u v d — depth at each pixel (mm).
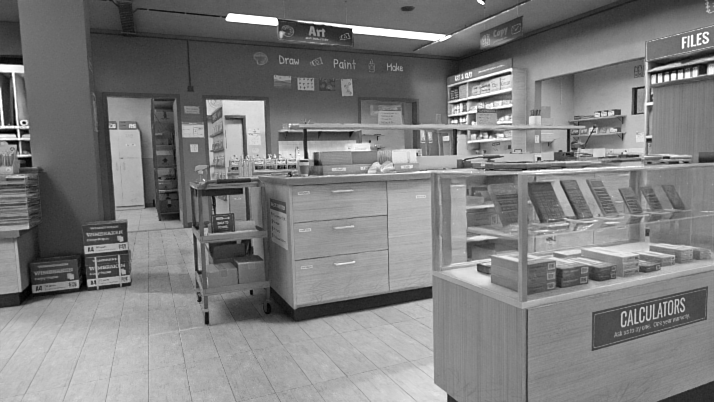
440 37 7681
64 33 3790
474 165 3569
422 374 2142
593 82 10130
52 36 3758
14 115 5867
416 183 3131
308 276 2856
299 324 2848
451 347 1723
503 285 1545
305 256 2839
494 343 1500
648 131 5560
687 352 1721
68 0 3787
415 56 8830
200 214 2817
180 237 6427
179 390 2056
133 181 10737
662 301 1640
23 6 3667
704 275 1734
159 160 8767
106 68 6754
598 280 1577
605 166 2127
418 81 8911
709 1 5138
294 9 6094
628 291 1562
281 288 3083
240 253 3198
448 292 1719
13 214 3353
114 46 6777
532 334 1394
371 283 3039
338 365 2261
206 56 7306
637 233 2269
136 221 8453
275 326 2825
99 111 6753
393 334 2641
